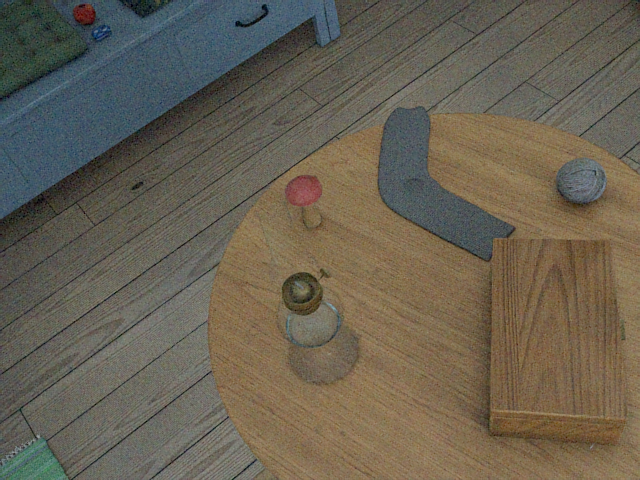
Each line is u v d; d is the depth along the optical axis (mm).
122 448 1934
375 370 1120
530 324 1019
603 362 968
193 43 2370
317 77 2660
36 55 2150
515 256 1088
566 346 991
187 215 2377
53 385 2088
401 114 1418
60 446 1970
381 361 1127
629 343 1072
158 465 1887
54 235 2433
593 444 994
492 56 2559
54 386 2086
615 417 923
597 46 2494
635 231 1181
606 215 1209
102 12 2323
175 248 2304
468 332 1129
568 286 1043
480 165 1320
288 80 2679
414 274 1209
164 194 2452
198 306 2159
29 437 2004
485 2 2736
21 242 2441
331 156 1399
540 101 2392
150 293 2219
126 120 2381
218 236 2303
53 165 2307
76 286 2286
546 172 1283
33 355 2162
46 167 2295
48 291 2295
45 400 2064
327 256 1262
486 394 1065
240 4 2396
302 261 1265
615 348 976
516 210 1247
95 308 2223
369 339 1153
